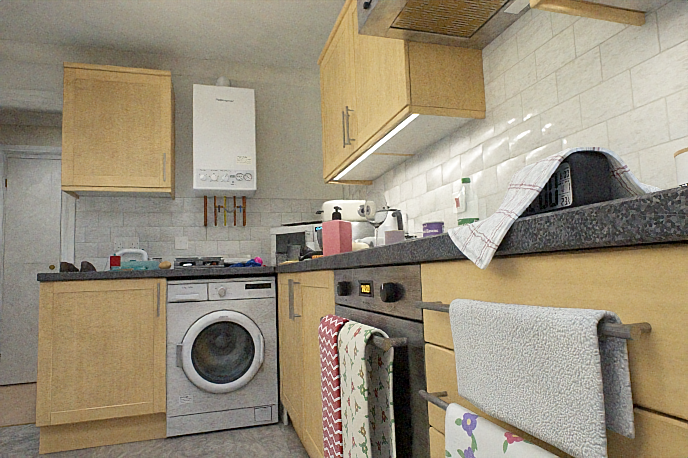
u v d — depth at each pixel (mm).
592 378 373
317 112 3372
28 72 2838
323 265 1401
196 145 2810
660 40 965
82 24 2612
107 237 2866
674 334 353
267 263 3142
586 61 1157
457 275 667
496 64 1523
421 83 1520
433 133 1822
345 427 959
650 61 988
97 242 2848
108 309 2302
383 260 905
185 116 3090
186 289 2435
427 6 1330
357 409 870
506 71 1472
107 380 2268
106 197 2888
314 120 3359
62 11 2480
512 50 1442
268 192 3203
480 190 1621
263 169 3209
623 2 954
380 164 2315
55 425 2235
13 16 2510
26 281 3851
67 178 2555
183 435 2396
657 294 366
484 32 1481
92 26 2636
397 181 2351
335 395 1045
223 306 2486
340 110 2289
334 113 2402
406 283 845
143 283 2358
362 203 2451
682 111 921
